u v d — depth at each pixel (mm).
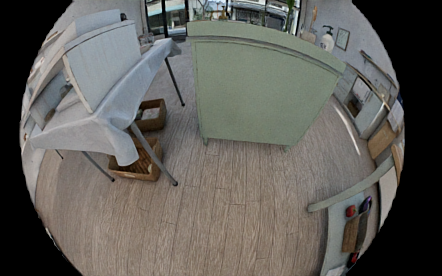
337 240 264
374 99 596
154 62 523
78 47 99
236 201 739
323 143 1006
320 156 914
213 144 1015
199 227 632
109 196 685
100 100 225
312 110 567
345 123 1227
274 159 924
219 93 597
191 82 1629
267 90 541
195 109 1275
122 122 289
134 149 316
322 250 363
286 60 403
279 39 338
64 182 617
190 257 494
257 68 464
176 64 2117
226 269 437
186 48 2954
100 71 204
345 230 276
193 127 1125
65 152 863
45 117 190
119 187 748
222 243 563
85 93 167
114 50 236
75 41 80
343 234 269
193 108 1285
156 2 2518
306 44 312
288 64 414
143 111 1221
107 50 205
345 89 1321
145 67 435
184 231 609
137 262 399
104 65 213
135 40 337
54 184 527
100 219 541
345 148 946
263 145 1008
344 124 1211
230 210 702
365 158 802
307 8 1796
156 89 1552
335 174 774
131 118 338
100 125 211
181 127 1125
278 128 729
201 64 486
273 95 555
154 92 1507
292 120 657
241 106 643
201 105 672
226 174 860
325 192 692
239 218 666
